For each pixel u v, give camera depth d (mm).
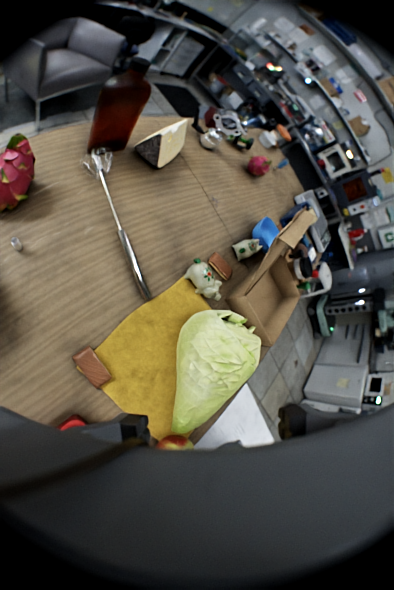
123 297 319
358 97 1134
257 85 1454
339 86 1124
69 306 264
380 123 1169
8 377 186
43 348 230
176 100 1704
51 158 253
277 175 750
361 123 1246
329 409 1861
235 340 273
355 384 1762
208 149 505
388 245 1875
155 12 615
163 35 975
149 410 309
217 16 968
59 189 265
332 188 1828
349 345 2318
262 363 1835
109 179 323
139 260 344
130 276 331
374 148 1429
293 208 724
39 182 241
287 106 1525
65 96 938
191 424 293
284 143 2217
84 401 251
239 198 545
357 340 2282
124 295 320
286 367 2084
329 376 2132
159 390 328
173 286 377
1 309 196
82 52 582
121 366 297
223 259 448
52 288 251
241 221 531
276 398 1918
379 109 1057
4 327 196
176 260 390
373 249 2161
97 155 276
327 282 2076
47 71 479
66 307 261
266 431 694
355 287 2327
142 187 364
